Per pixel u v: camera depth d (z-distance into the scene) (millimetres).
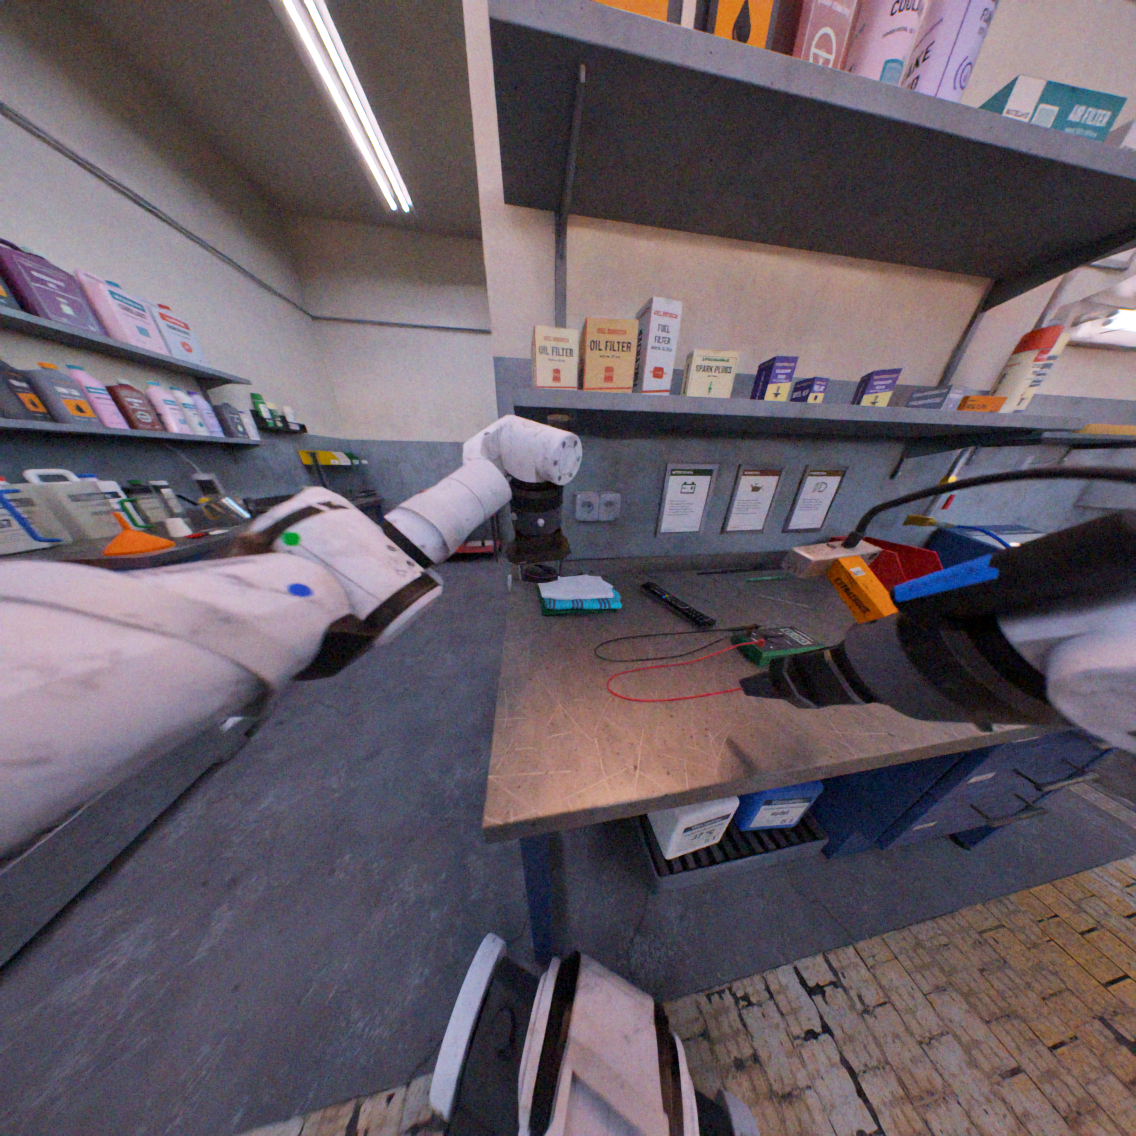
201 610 119
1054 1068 554
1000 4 511
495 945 601
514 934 703
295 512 192
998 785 623
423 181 2029
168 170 1572
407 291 2624
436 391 2993
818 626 616
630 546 879
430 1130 497
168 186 1569
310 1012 601
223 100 1584
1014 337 785
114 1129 494
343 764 1093
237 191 1961
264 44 1369
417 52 1390
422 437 3156
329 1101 518
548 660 501
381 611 205
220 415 1656
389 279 2571
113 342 1192
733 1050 567
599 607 649
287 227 2342
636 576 879
